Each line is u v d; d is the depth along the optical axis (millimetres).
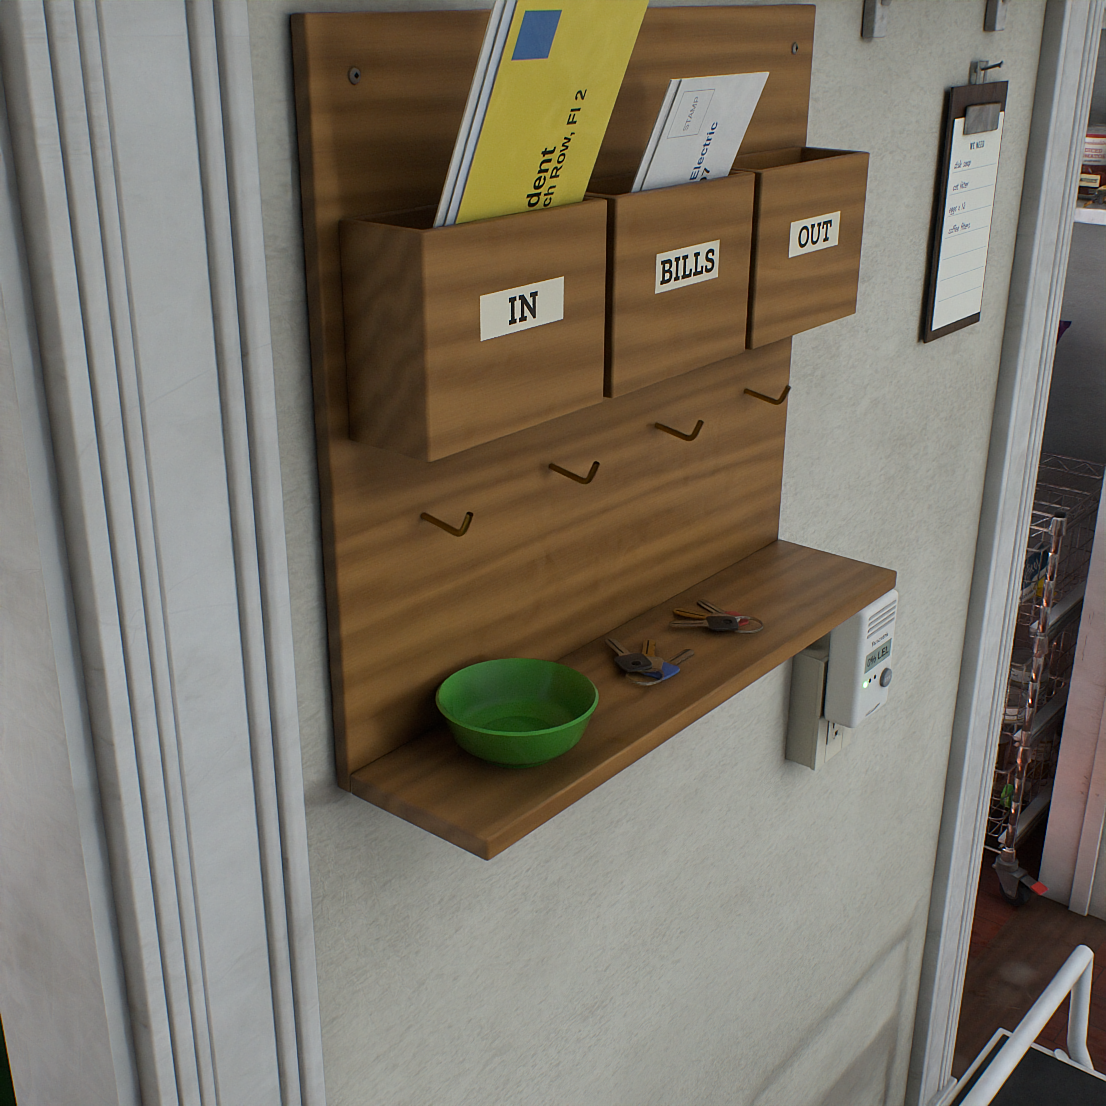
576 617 990
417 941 961
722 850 1296
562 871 1086
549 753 832
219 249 669
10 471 649
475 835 783
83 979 761
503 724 884
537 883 1062
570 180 773
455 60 766
